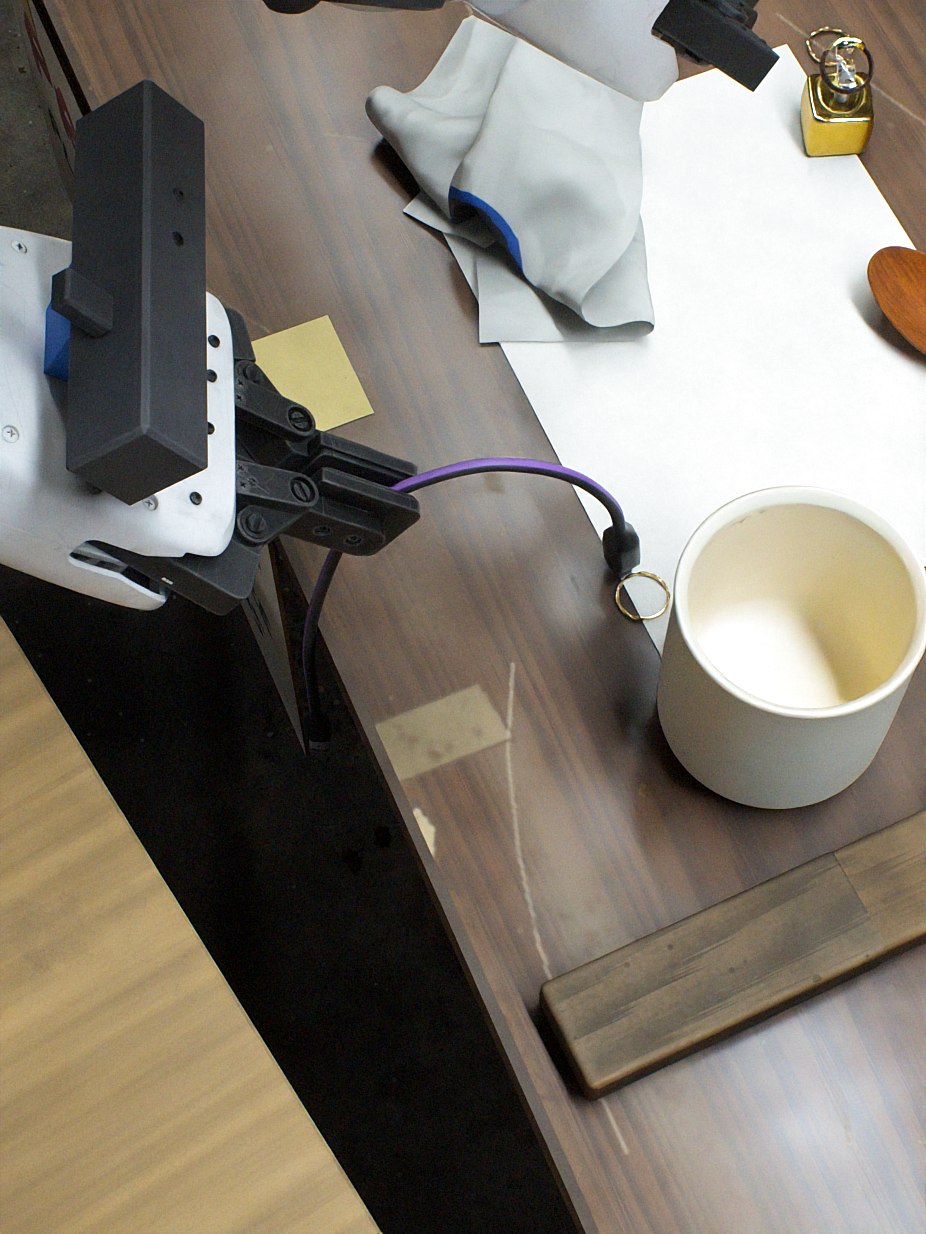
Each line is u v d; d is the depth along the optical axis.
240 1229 0.770
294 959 1.486
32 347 0.623
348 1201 0.774
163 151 0.615
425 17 0.902
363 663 0.771
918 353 0.828
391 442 0.811
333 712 1.568
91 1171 0.779
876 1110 0.700
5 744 0.853
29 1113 0.788
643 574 0.784
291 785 1.543
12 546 0.630
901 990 0.718
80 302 0.576
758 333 0.832
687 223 0.855
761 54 0.595
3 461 0.605
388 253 0.849
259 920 1.499
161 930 0.819
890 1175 0.691
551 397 0.819
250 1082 0.793
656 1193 0.689
